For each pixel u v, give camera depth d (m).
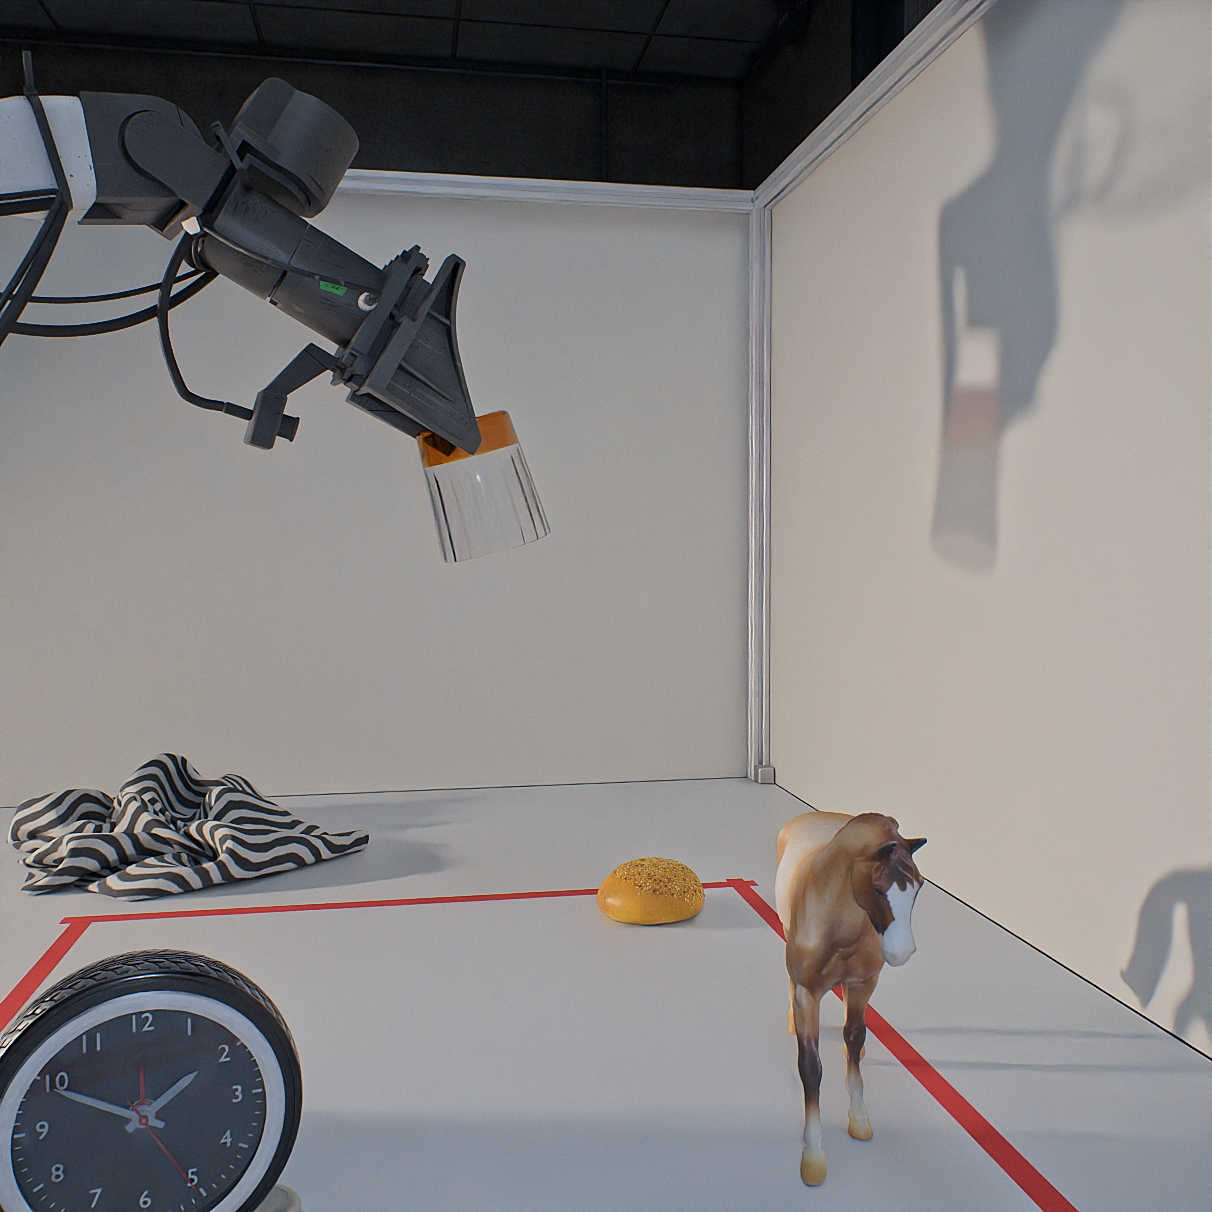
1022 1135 0.501
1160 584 0.609
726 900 0.836
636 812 1.114
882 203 0.953
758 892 0.855
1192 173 0.581
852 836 0.452
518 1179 0.468
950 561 0.842
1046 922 0.722
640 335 1.236
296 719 1.191
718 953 0.727
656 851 0.971
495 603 1.222
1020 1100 0.533
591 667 1.244
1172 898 0.603
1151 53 0.611
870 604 0.987
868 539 0.990
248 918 0.799
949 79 0.835
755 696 1.258
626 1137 0.501
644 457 1.244
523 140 3.840
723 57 3.765
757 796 1.183
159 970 0.364
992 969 0.698
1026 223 0.735
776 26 3.537
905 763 0.922
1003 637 0.769
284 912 0.812
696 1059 0.577
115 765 1.162
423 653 1.211
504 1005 0.645
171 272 0.680
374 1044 0.595
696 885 0.795
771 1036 0.603
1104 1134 0.502
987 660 0.790
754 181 3.822
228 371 1.163
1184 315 0.588
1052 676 0.711
